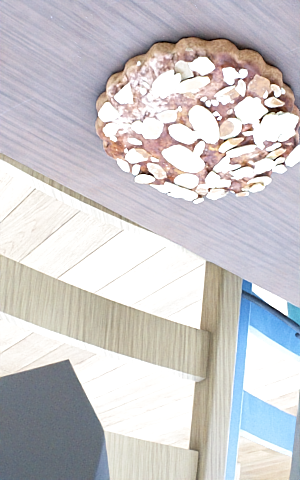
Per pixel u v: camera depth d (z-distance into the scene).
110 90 0.273
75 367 2.476
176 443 3.254
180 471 0.506
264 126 0.273
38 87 0.285
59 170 0.333
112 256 1.779
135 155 0.298
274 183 0.331
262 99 0.266
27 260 1.828
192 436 0.537
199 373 0.552
